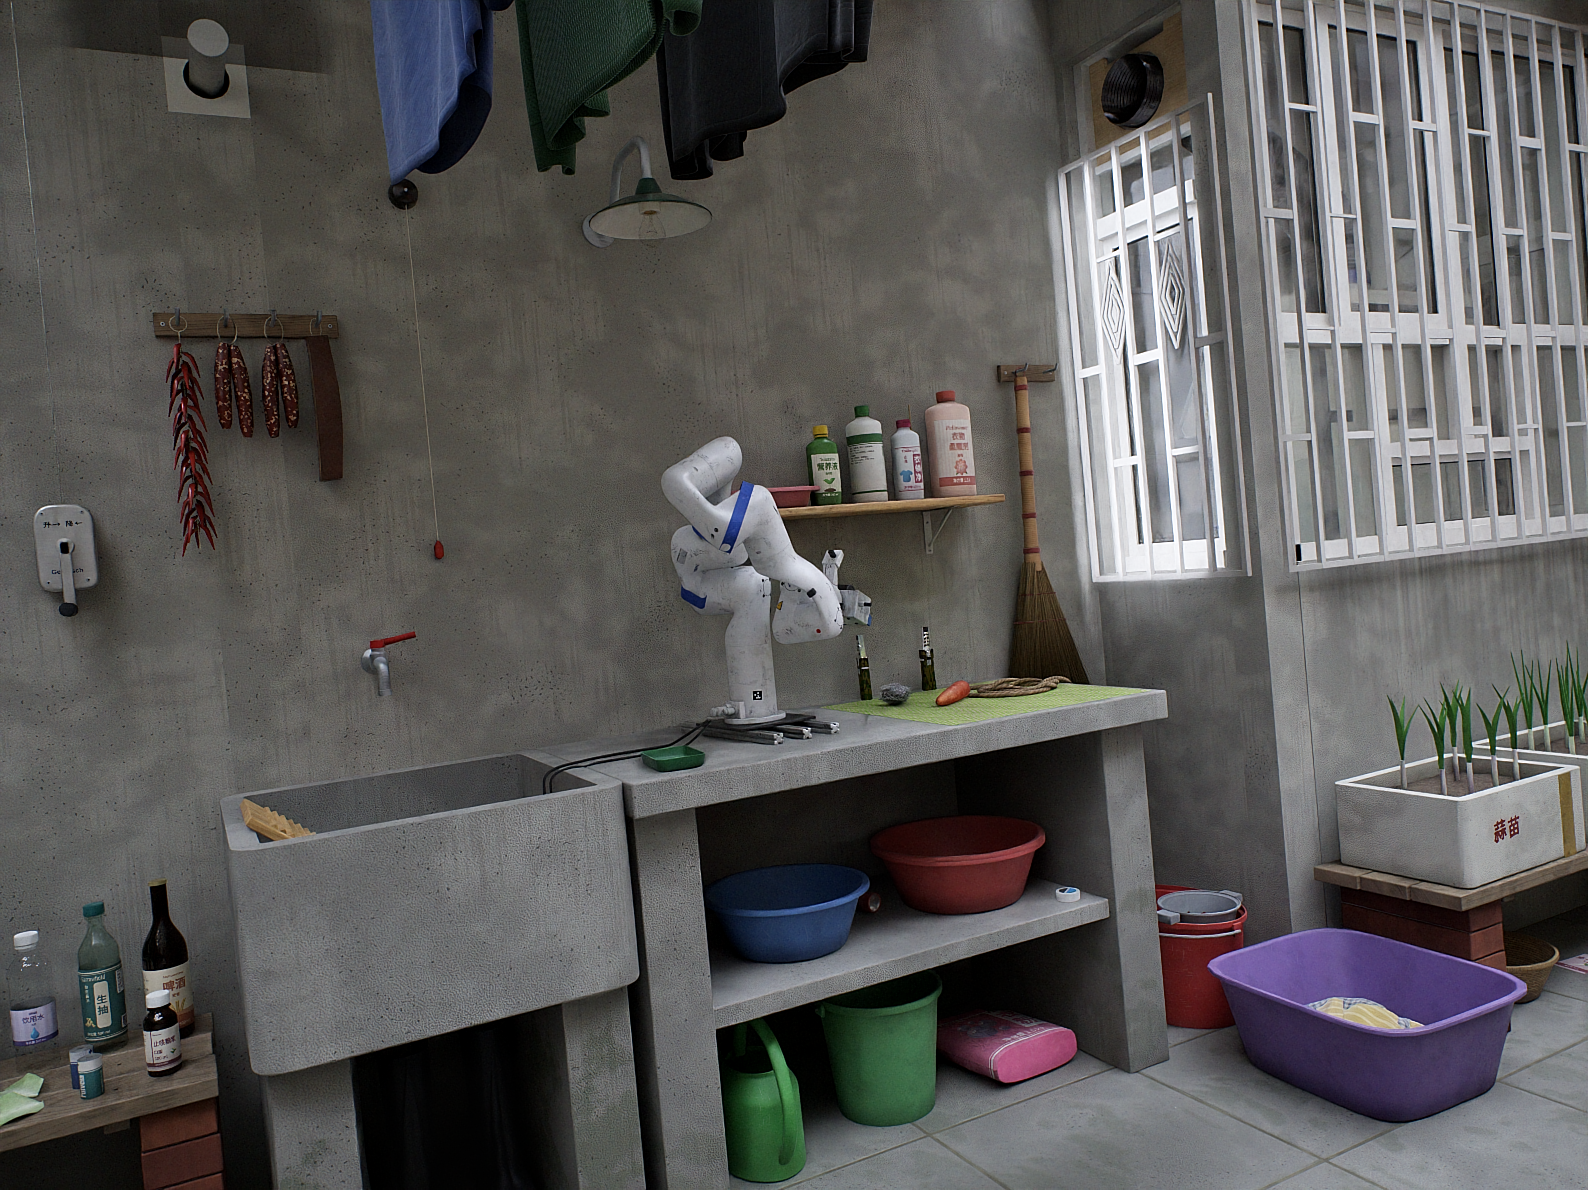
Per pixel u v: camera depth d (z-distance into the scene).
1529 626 3.161
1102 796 2.472
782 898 2.503
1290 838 2.718
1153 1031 2.504
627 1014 1.970
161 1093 1.822
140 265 2.154
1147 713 2.453
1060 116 3.151
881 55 2.906
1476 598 3.059
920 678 2.912
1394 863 2.592
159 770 2.147
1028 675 2.978
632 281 2.592
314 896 1.706
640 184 2.274
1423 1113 2.178
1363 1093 2.198
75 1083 1.856
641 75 2.614
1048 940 2.675
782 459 2.751
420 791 2.317
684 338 2.645
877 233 2.888
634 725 2.568
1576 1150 2.035
